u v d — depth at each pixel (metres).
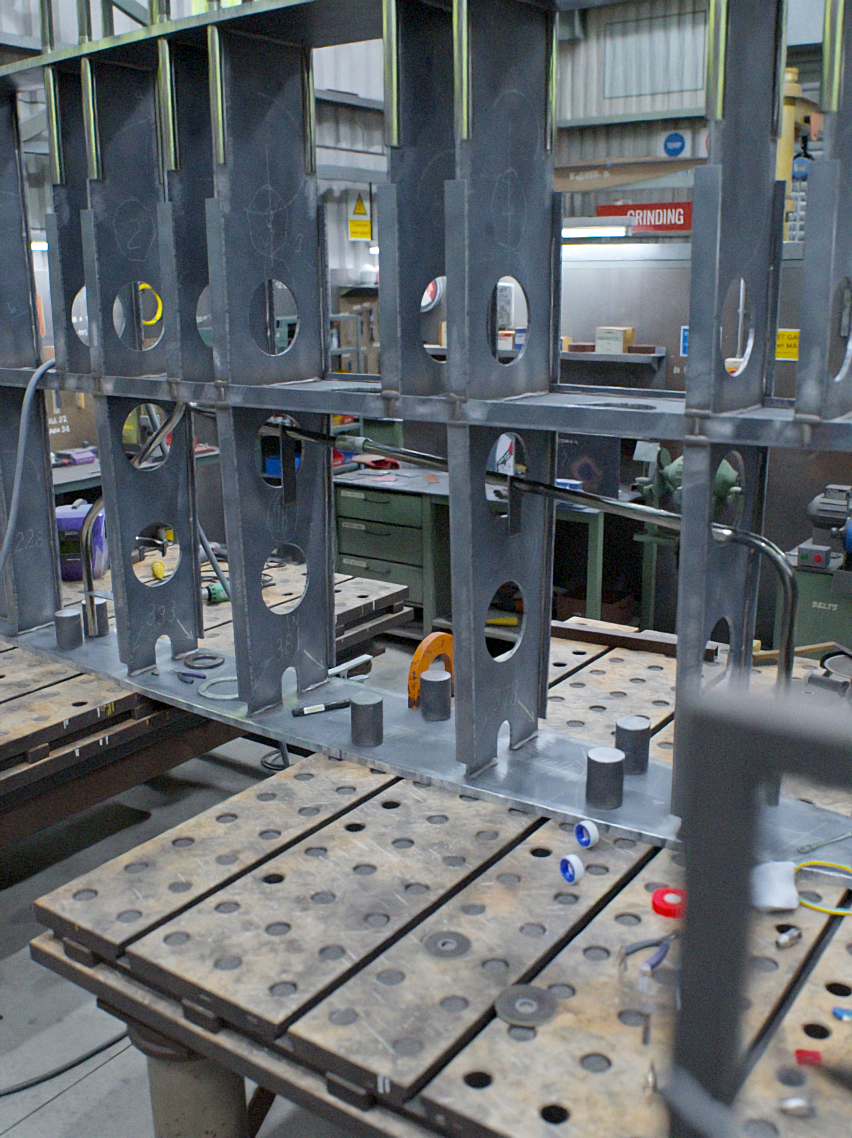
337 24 2.469
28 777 2.860
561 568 5.973
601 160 9.515
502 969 1.871
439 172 2.379
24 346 3.441
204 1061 2.132
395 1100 1.610
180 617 3.323
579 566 5.906
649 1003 1.665
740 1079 0.392
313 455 2.953
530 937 1.961
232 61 2.517
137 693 3.146
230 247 2.600
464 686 2.446
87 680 3.241
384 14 2.169
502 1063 1.635
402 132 2.255
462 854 2.240
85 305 6.577
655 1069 1.616
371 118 8.795
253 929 1.985
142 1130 2.571
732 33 1.885
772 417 2.104
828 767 0.330
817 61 8.292
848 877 2.083
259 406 2.591
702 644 2.120
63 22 6.381
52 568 3.650
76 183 3.002
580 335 5.606
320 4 2.282
